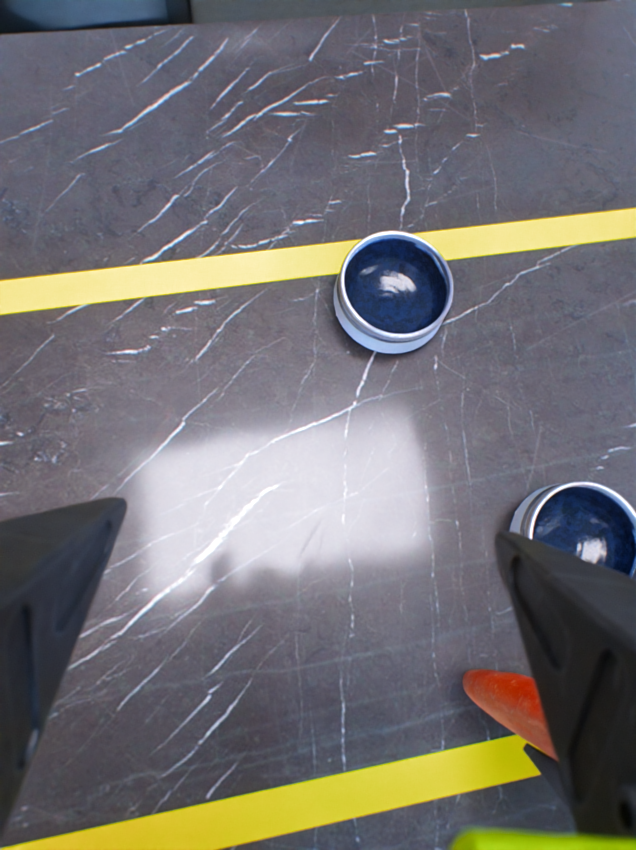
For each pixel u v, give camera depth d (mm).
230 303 406
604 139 470
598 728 79
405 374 407
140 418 381
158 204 417
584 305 434
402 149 449
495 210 445
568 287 436
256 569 367
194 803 334
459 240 435
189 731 342
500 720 306
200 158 429
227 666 353
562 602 91
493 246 437
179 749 340
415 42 473
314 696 354
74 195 412
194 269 409
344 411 396
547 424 409
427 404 403
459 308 423
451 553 382
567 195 454
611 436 412
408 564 377
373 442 393
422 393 405
